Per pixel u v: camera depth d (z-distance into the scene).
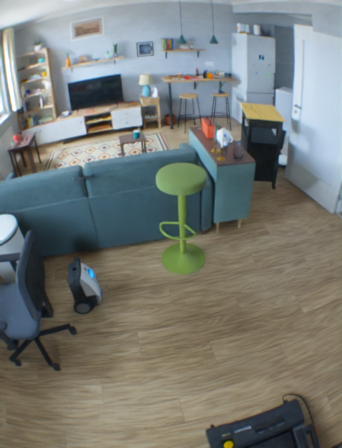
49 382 1.632
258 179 3.326
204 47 4.553
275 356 1.739
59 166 4.154
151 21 4.077
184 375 1.704
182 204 2.173
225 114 5.497
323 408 1.312
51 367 1.734
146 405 1.533
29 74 4.191
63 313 2.130
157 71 4.737
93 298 2.092
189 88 5.051
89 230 2.465
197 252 2.588
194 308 2.143
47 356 1.691
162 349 1.877
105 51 4.302
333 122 2.485
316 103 2.605
